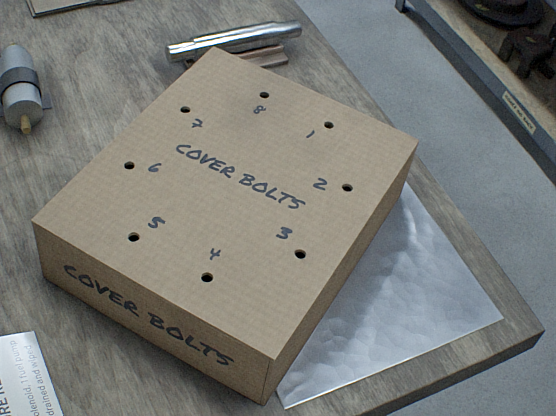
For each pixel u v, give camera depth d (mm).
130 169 702
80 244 643
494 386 1666
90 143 834
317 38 996
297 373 683
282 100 783
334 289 706
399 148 757
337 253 666
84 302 705
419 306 743
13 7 978
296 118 769
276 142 744
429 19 2404
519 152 2166
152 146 724
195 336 634
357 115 781
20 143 823
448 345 718
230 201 691
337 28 2441
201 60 811
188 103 766
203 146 730
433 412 1611
